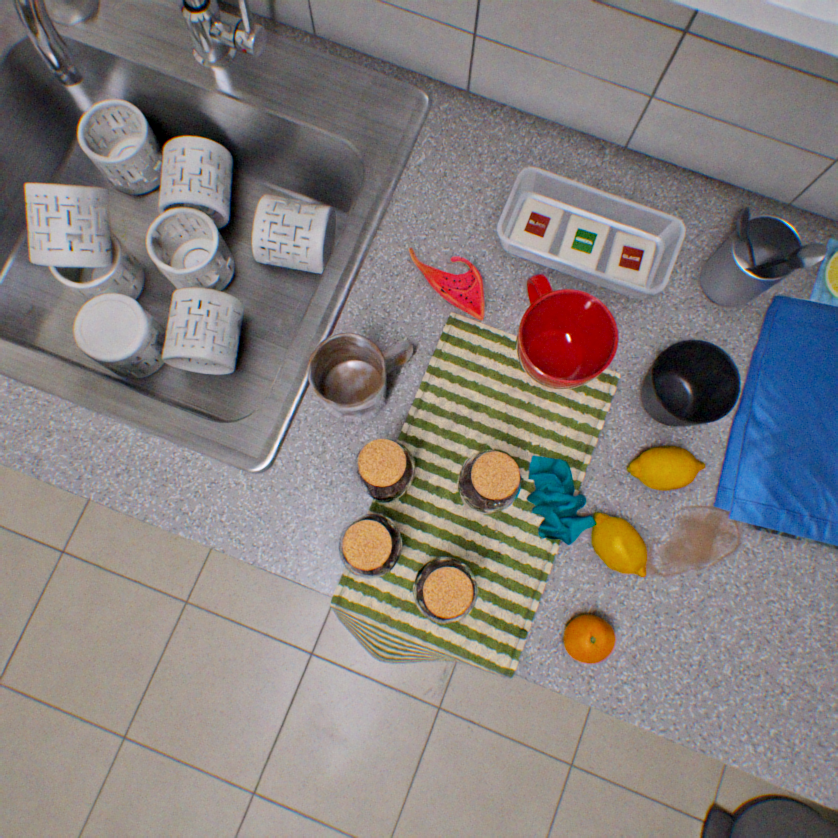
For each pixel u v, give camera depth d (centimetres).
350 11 86.9
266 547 81.8
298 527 82.3
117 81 99.1
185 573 170.2
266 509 82.6
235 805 160.9
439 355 85.8
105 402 84.5
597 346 81.4
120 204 107.8
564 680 79.4
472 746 163.4
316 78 92.7
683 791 162.0
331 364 83.9
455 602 68.5
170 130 105.8
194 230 103.6
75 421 84.5
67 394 84.6
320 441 84.2
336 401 84.7
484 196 90.1
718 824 156.7
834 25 34.8
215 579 169.9
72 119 107.5
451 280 86.9
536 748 163.4
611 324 77.2
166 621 168.1
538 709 164.9
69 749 162.9
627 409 85.1
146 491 83.0
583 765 162.9
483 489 70.5
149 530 172.0
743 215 78.3
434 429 84.1
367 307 87.3
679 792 162.0
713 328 87.0
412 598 80.5
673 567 81.7
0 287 105.3
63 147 108.3
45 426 84.3
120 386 85.0
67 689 165.3
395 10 83.8
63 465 83.5
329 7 87.6
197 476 83.3
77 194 88.5
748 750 78.2
